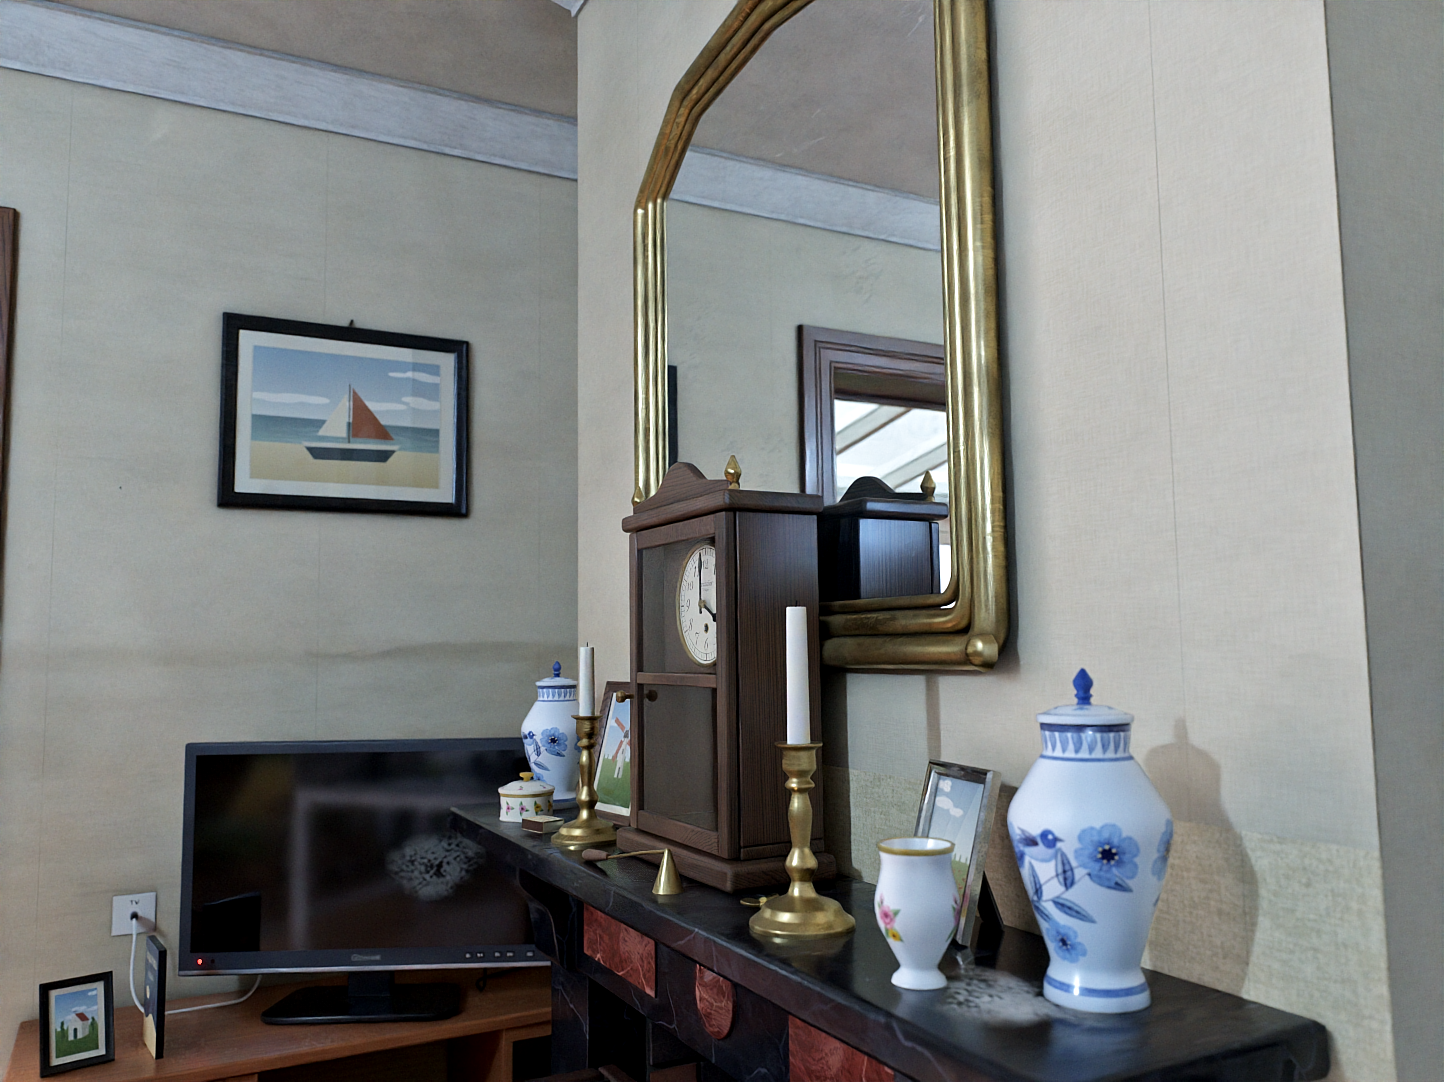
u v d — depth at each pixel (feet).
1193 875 2.858
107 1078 6.236
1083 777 2.631
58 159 7.836
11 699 7.425
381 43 8.163
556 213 9.585
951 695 3.712
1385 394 2.587
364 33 8.028
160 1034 6.534
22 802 7.403
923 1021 2.542
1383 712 2.478
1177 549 2.929
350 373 8.628
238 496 8.139
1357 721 2.486
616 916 4.010
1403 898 2.453
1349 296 2.555
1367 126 2.649
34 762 7.455
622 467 6.279
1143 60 3.082
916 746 3.868
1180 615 2.914
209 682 7.995
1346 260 2.562
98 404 7.819
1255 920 2.698
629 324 6.256
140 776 7.739
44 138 7.806
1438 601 2.614
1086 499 3.215
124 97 8.070
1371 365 2.572
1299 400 2.636
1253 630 2.724
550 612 9.244
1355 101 2.634
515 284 9.353
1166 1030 2.464
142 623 7.828
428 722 8.697
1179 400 2.939
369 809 7.478
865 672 4.149
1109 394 3.151
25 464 7.581
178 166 8.200
